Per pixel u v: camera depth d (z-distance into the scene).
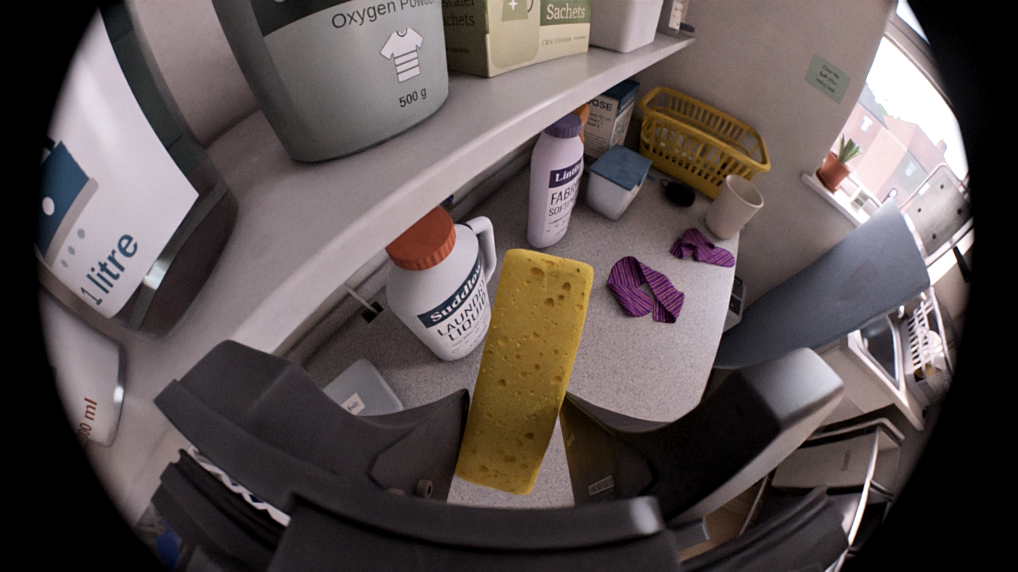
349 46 0.066
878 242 0.273
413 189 0.088
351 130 0.090
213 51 0.119
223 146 0.148
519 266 0.108
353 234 0.076
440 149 0.098
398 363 0.420
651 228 0.586
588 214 0.618
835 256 0.463
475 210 0.637
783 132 0.532
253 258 0.069
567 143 0.377
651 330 0.438
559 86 0.139
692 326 0.432
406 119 0.103
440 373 0.411
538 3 0.134
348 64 0.071
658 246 0.553
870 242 0.308
